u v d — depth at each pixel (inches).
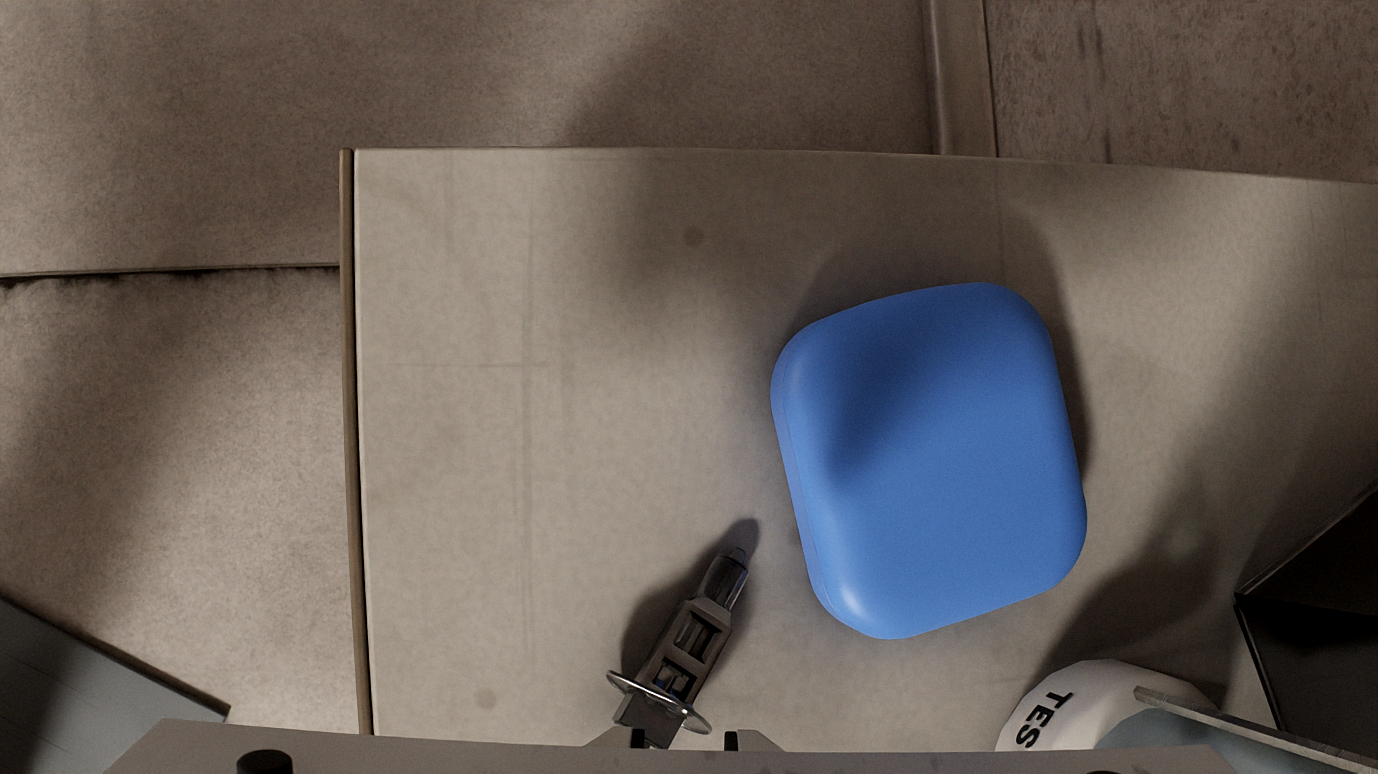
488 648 9.15
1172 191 10.82
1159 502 10.63
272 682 41.95
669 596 9.50
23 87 40.65
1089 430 10.47
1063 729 9.38
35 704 39.36
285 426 42.52
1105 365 10.54
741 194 9.80
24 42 40.69
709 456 9.63
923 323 9.31
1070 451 9.63
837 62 48.25
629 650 9.41
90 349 40.94
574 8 45.77
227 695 41.53
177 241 41.88
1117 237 10.64
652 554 9.49
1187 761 4.75
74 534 40.50
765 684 9.66
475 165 9.30
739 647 9.62
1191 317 10.80
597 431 9.43
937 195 10.22
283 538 42.31
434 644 9.06
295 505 42.47
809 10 48.08
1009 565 9.38
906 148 48.79
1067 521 9.53
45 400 40.46
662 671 9.00
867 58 48.58
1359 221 11.42
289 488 42.45
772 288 9.82
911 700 9.95
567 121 45.50
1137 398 10.61
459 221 9.25
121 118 41.53
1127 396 10.59
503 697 9.16
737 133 47.09
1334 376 11.22
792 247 9.88
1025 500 9.43
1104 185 10.64
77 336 40.84
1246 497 10.88
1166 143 34.24
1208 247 10.89
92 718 39.85
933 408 9.26
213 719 40.91
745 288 9.77
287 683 42.08
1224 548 10.79
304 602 42.38
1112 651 10.44
